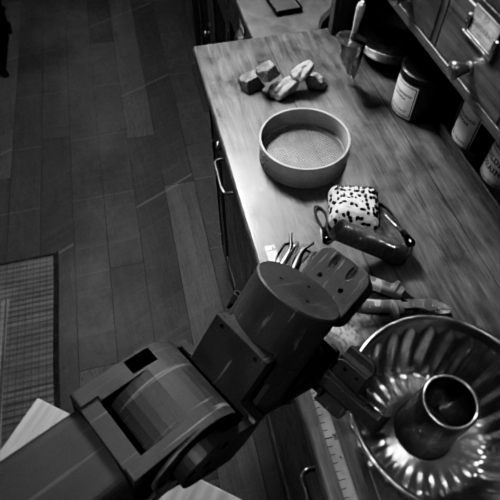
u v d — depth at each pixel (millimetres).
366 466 610
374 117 993
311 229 827
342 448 623
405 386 668
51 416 652
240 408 301
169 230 1955
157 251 1895
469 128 874
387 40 1141
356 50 947
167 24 2824
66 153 2209
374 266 784
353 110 1006
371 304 717
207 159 2187
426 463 605
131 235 1941
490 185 854
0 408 1539
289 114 942
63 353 1651
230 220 1363
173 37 2747
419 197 869
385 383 669
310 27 1257
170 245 1912
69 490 234
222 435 273
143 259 1875
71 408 1544
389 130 971
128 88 2481
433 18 748
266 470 1440
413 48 1118
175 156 2198
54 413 655
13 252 1892
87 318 1728
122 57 2636
